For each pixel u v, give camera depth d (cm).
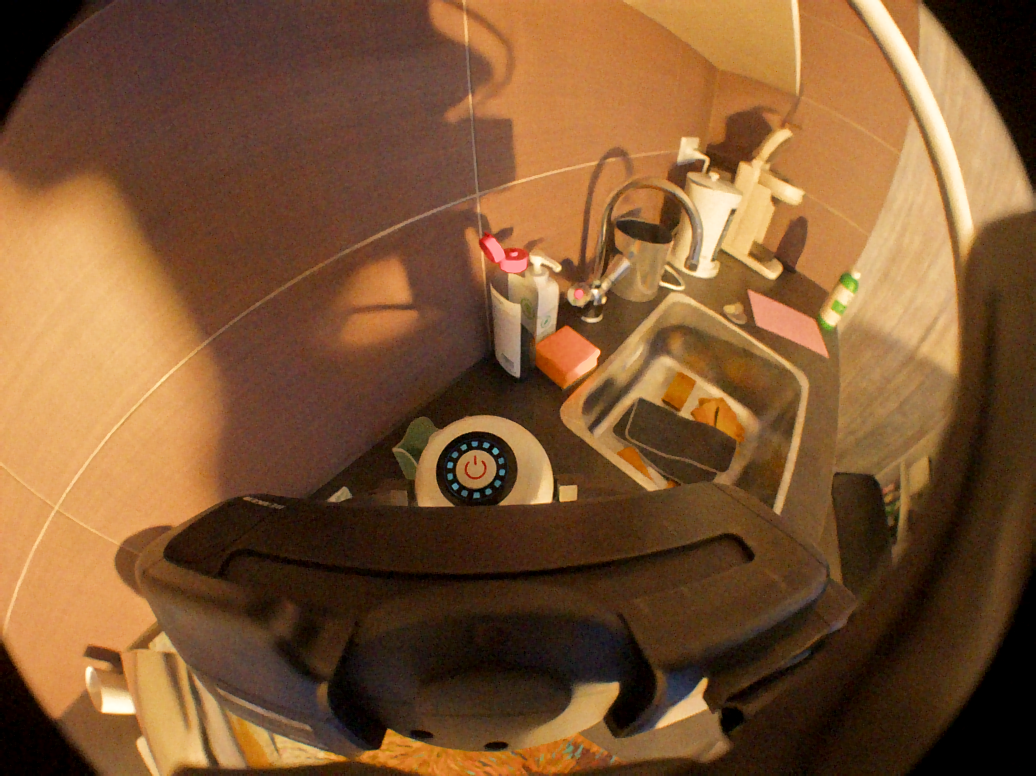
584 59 28.2
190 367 19.0
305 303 25.5
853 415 76.1
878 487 46.7
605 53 29.2
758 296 63.9
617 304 60.7
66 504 8.8
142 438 16.6
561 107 31.9
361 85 16.9
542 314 47.0
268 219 18.8
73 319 8.1
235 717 12.0
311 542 7.3
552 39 23.6
